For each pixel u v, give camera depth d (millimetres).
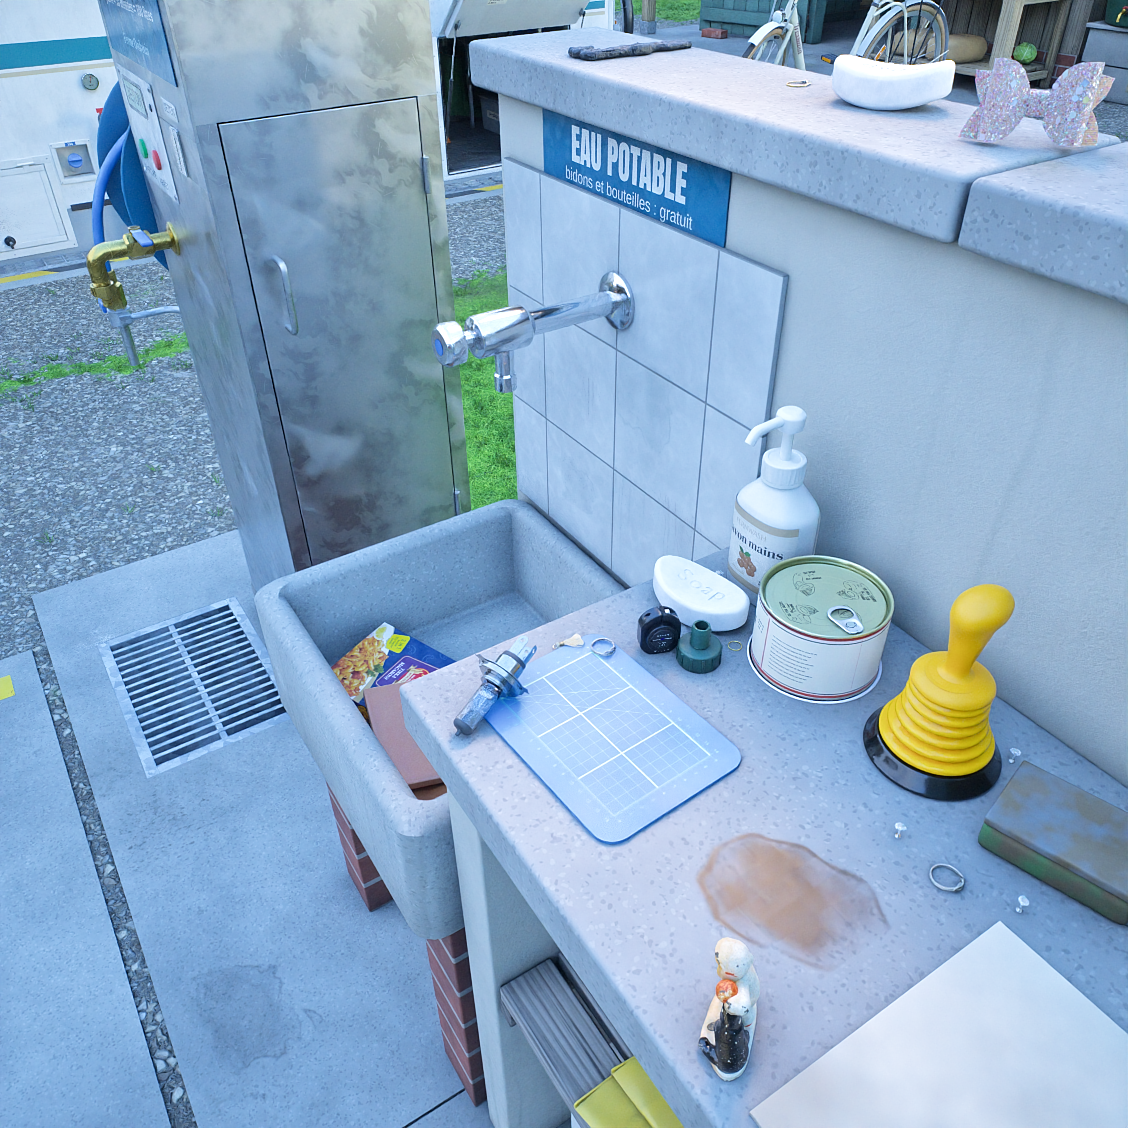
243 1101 1286
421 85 1315
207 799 1697
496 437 2737
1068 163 617
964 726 644
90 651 2015
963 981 553
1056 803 621
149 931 1490
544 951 993
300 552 1597
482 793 672
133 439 2753
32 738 1819
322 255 1359
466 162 5123
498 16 4385
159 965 1445
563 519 1272
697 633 755
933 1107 499
